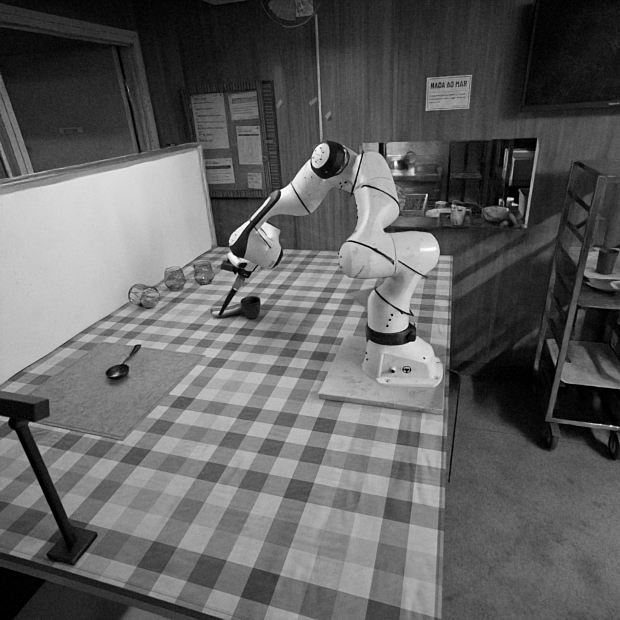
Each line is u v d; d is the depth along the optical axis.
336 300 1.711
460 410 2.454
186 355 1.393
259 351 1.394
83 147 2.712
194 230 2.267
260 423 1.080
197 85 2.468
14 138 1.788
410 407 1.084
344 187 1.248
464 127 2.176
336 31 2.155
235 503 0.866
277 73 2.319
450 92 2.124
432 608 0.669
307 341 1.434
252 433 1.049
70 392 1.243
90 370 1.345
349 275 1.073
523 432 2.268
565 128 2.056
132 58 2.430
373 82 2.206
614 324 2.228
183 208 2.149
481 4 1.949
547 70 1.904
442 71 2.100
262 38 2.266
